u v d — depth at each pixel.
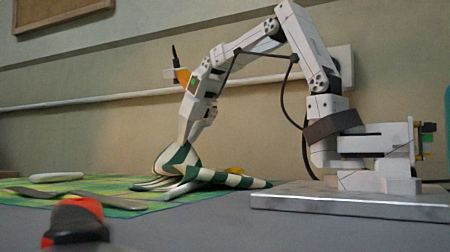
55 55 1.086
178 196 0.411
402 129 0.344
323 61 0.408
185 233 0.236
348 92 0.646
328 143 0.390
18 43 1.191
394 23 0.616
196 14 0.831
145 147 0.880
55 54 1.087
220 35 0.793
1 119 1.210
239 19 0.772
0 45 1.247
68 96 1.042
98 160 0.960
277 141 0.708
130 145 0.905
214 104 0.591
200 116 0.568
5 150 1.184
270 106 0.721
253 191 0.487
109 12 0.980
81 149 0.997
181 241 0.214
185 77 0.584
